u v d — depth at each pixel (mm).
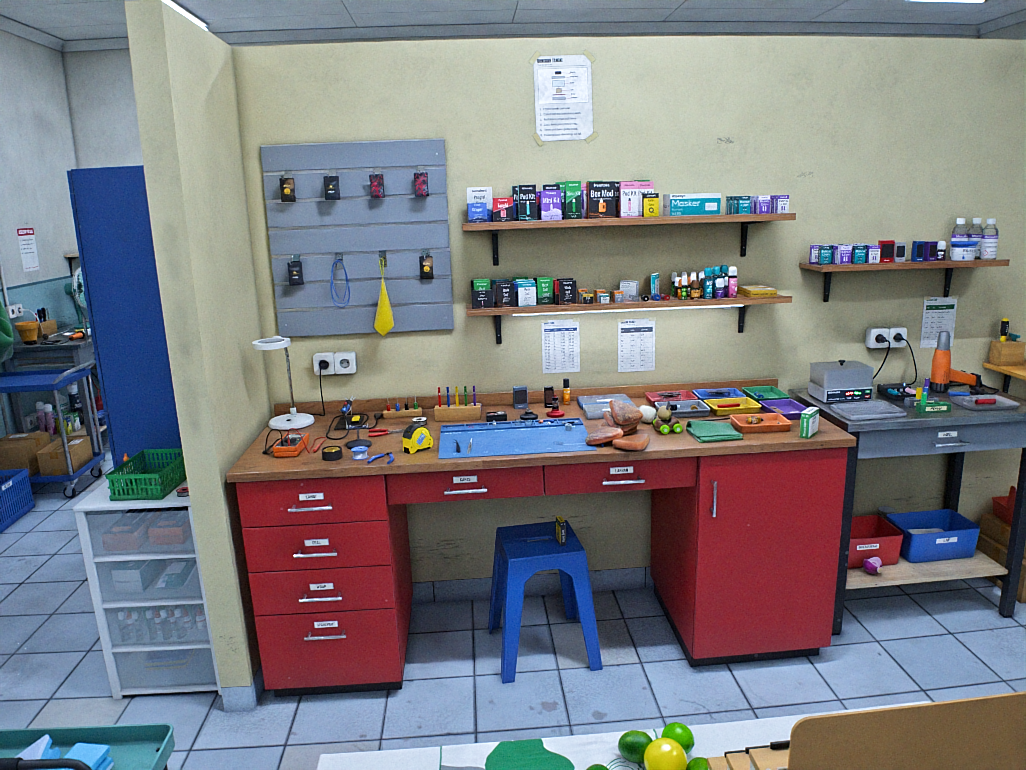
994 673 2495
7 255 4838
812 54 2725
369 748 2276
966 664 2554
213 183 2329
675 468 2402
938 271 2957
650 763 1147
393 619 2431
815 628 2562
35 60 5225
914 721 813
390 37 5765
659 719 2364
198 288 2160
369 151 2674
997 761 838
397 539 2599
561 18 5648
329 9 5122
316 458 2376
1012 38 5702
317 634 2423
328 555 2319
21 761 1148
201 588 2450
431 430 2633
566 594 2929
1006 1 5246
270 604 2386
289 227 2726
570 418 2686
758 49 2707
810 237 2886
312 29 5644
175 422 2702
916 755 825
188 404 2203
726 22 5865
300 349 2839
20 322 4885
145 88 1991
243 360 2569
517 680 2591
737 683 2525
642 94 2715
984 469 3183
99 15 4907
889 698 2404
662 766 1135
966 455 3160
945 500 3173
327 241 2736
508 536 2695
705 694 2476
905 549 2903
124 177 2492
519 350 2904
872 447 2603
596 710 2420
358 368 2873
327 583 2382
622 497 3081
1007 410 2620
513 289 2674
